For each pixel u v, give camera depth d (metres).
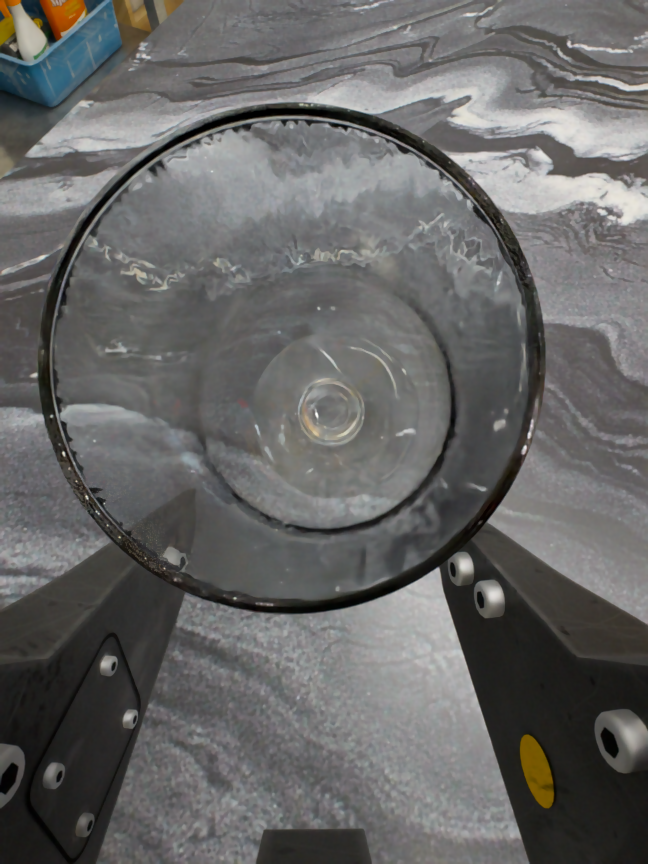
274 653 0.258
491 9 0.468
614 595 0.267
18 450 0.303
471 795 0.234
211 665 0.256
